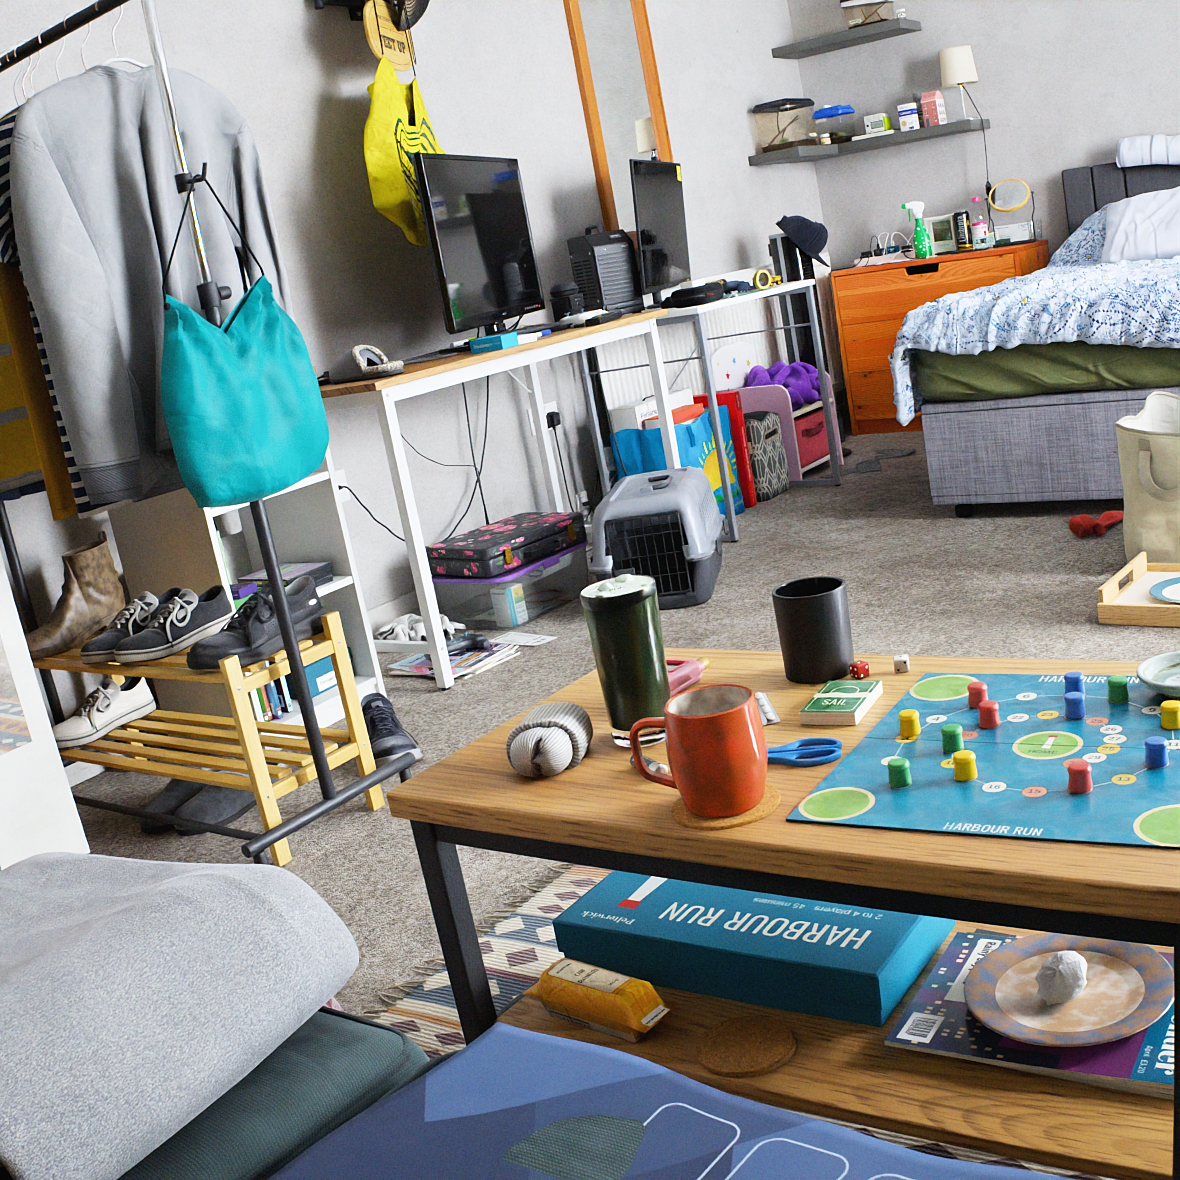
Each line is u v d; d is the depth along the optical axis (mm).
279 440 2139
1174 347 3237
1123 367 3373
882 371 5438
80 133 1992
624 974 1419
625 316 3778
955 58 5059
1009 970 1242
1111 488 3503
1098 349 3398
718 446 3992
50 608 2887
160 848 2460
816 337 4487
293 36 3407
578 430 4415
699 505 3445
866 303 5384
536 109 4220
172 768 2436
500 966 1801
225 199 2235
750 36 5315
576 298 3912
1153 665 1202
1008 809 1020
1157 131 4851
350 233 3592
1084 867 912
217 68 3213
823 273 5596
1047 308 3417
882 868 994
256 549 3247
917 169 5484
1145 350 3323
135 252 2119
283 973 843
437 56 3849
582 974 1344
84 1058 734
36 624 2779
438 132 3860
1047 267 4722
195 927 846
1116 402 3422
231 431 2054
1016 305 3493
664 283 4317
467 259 3379
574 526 3712
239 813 2547
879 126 5358
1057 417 3533
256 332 2122
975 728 1191
